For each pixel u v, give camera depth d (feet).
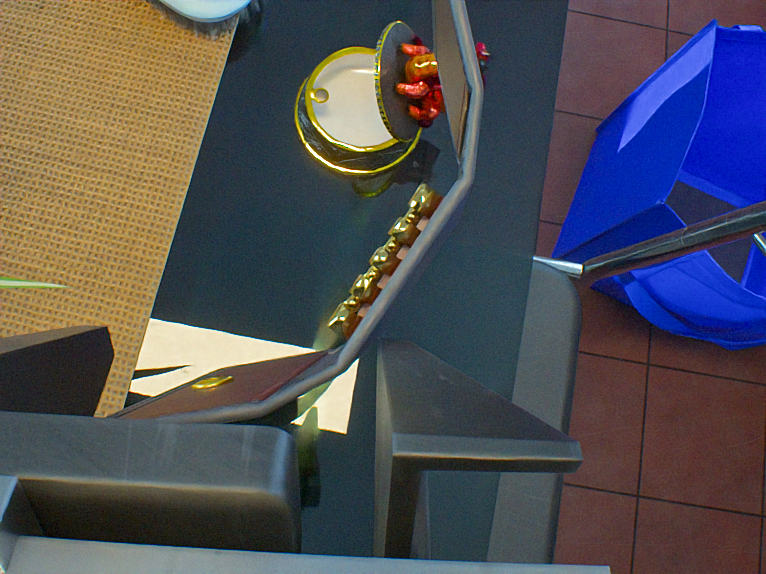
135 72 1.590
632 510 3.715
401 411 0.293
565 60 4.423
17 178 1.511
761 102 3.660
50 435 0.238
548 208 4.154
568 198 4.177
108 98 1.570
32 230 1.482
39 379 0.455
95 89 1.574
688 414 3.866
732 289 2.880
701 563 3.655
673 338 3.979
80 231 1.486
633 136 3.599
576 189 4.194
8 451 0.233
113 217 1.498
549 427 0.276
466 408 0.306
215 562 0.223
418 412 0.293
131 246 1.483
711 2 4.594
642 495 3.739
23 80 1.572
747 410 3.886
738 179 4.128
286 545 0.241
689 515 3.720
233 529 0.237
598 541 3.666
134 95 1.575
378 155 1.496
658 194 2.976
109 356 0.582
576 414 3.840
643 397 3.881
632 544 3.668
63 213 1.495
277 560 0.223
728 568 3.653
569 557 3.638
